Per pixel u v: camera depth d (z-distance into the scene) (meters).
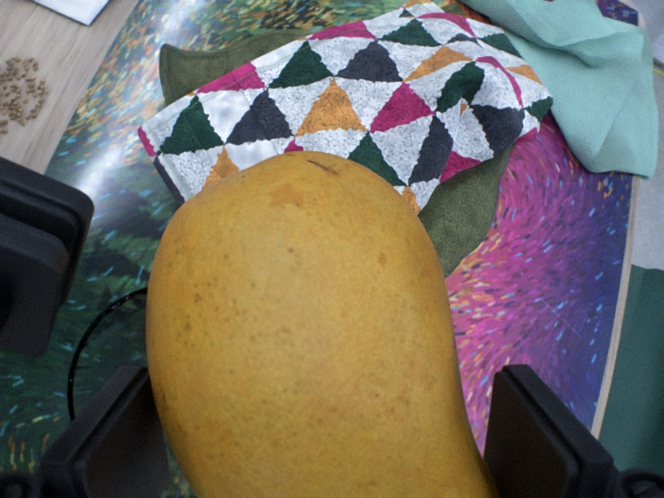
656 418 0.569
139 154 0.315
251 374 0.079
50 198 0.077
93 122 0.316
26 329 0.081
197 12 0.344
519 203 0.345
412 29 0.324
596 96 0.362
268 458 0.078
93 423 0.076
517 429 0.089
